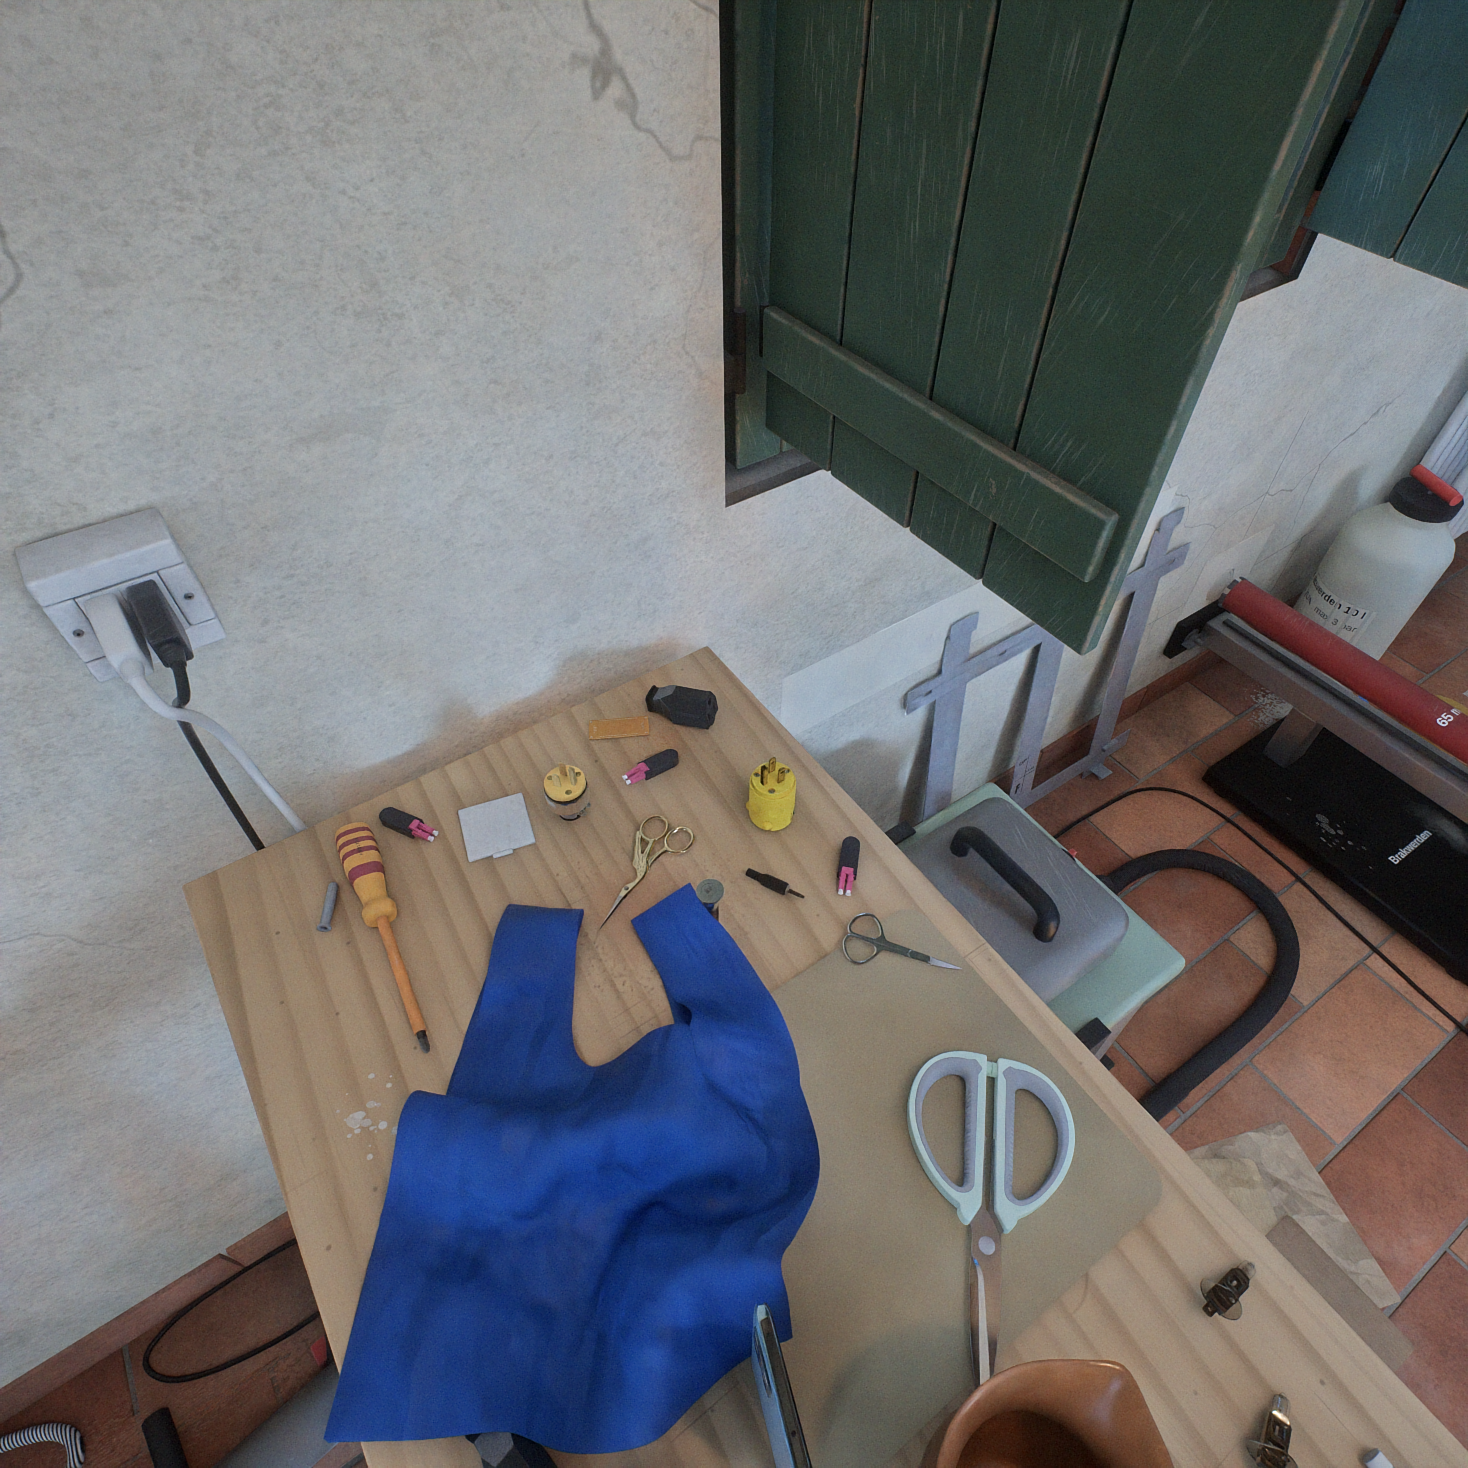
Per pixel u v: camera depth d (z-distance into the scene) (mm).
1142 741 1909
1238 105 417
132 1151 985
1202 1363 540
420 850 765
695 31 598
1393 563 1731
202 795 750
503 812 786
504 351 658
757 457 885
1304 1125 1409
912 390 657
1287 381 1398
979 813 1182
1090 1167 605
